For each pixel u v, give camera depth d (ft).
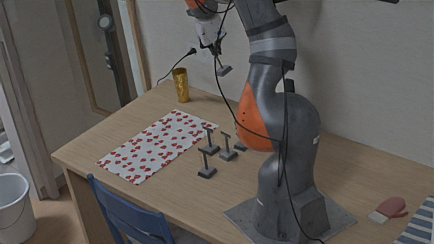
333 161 8.023
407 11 6.904
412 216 7.036
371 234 6.908
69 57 11.895
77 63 11.808
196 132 8.903
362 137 8.196
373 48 7.440
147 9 9.779
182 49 9.691
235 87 9.326
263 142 6.444
